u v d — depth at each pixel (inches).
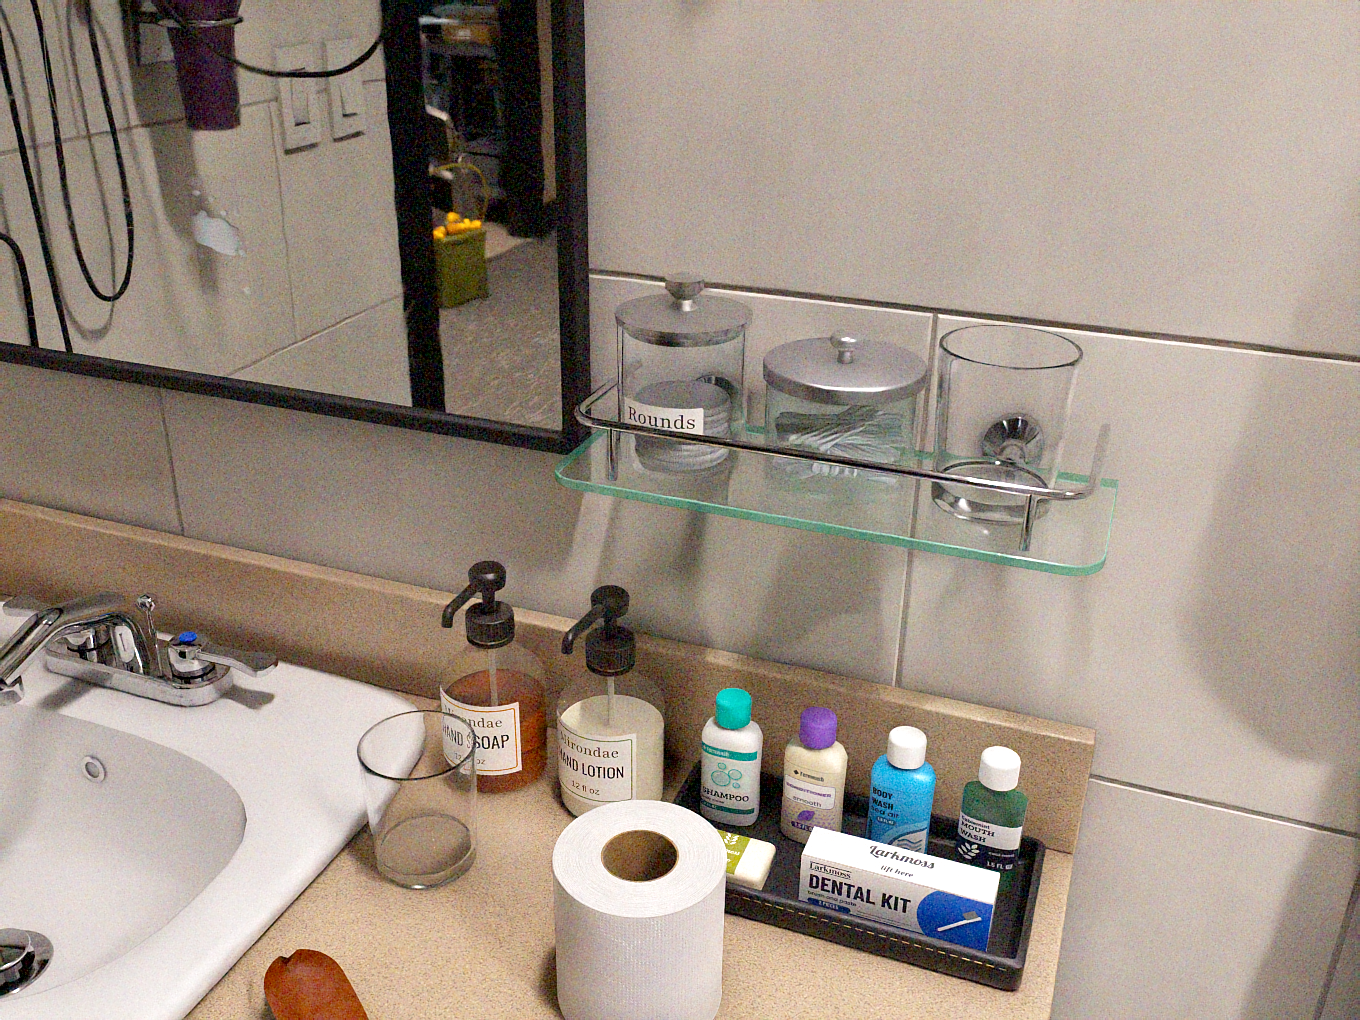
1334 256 25.96
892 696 33.29
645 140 30.34
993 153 27.58
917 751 30.64
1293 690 29.93
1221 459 28.41
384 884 31.75
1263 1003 33.65
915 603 32.66
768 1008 28.31
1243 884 32.46
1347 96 24.77
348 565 39.30
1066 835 32.84
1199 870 32.76
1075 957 35.25
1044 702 32.44
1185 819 32.33
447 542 37.50
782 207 29.77
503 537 36.66
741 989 28.80
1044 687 32.27
